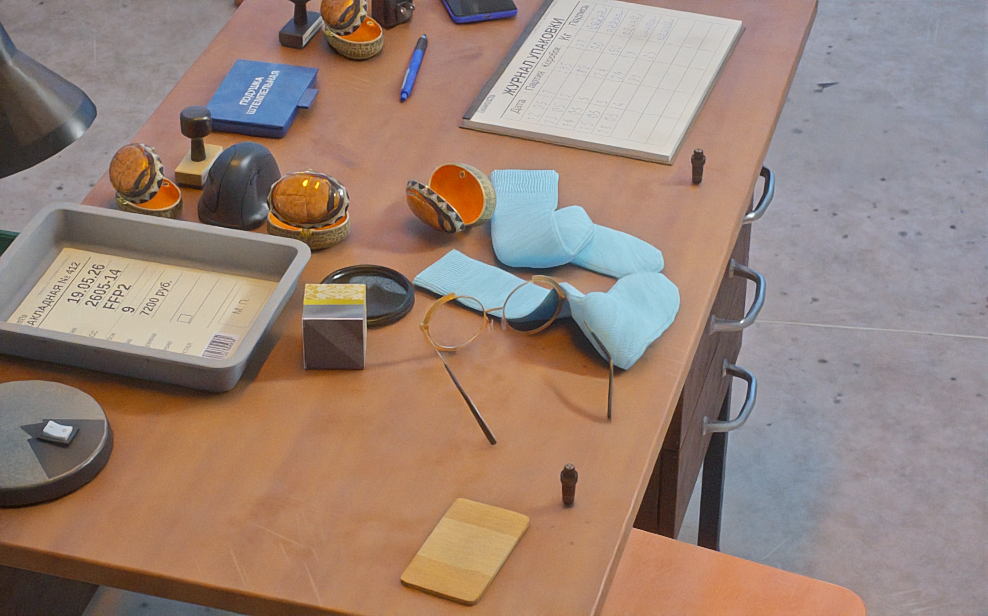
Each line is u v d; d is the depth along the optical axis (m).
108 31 4.088
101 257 2.111
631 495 1.848
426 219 2.133
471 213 2.173
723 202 2.211
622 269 2.098
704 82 2.384
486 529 1.804
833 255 3.514
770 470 3.085
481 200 2.165
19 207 3.608
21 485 1.823
